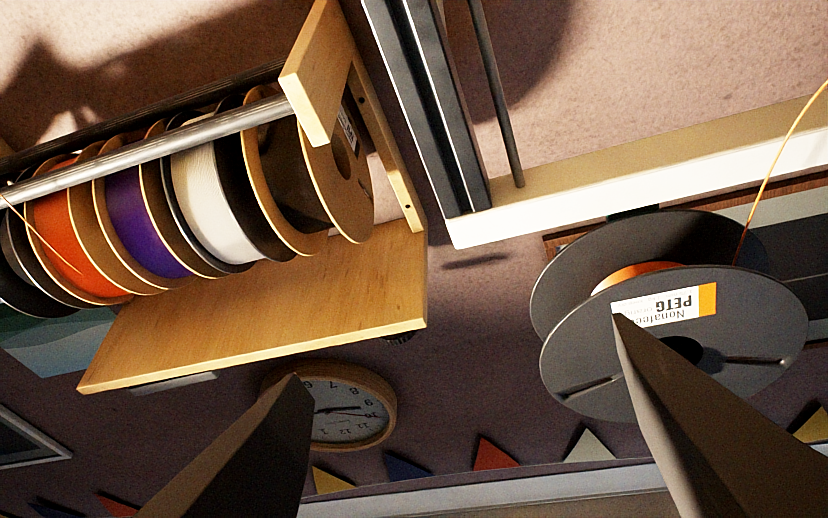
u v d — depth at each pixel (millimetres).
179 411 1256
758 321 404
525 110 713
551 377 462
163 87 714
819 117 359
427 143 373
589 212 404
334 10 605
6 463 1453
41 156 681
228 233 583
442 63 335
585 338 426
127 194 589
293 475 104
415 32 323
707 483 62
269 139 560
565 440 1266
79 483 1542
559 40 650
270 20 650
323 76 517
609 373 455
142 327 874
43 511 1636
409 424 1250
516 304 963
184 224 576
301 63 469
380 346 1061
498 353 1059
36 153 680
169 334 835
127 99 728
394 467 1355
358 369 1097
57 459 1413
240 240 591
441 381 1130
